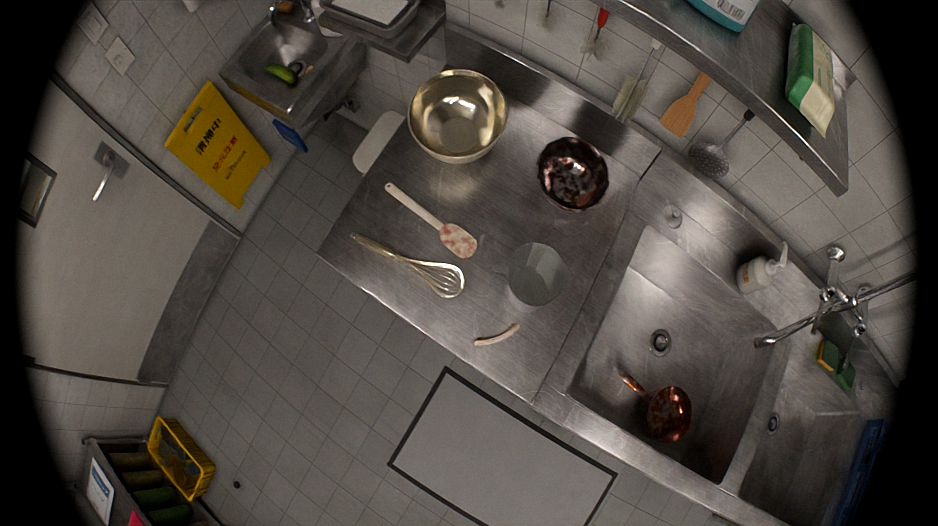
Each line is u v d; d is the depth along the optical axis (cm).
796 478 103.9
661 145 88.9
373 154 149.8
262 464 165.6
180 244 148.7
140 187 113.6
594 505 159.9
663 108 81.6
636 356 120.0
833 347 87.3
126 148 101.6
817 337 91.5
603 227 100.1
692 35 41.8
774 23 43.8
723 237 96.6
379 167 104.6
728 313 107.2
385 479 165.0
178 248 148.3
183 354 177.4
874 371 77.9
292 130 144.5
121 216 109.1
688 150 86.8
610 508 159.7
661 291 124.4
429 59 120.2
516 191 102.5
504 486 163.3
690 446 111.4
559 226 100.3
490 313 95.8
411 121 98.6
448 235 99.1
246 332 180.2
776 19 43.8
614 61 79.7
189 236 152.5
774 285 94.6
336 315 181.8
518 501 161.6
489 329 95.0
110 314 118.1
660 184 98.4
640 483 161.8
